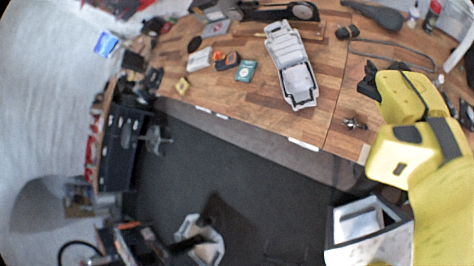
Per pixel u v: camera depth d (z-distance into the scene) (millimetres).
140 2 858
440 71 247
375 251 386
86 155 2080
